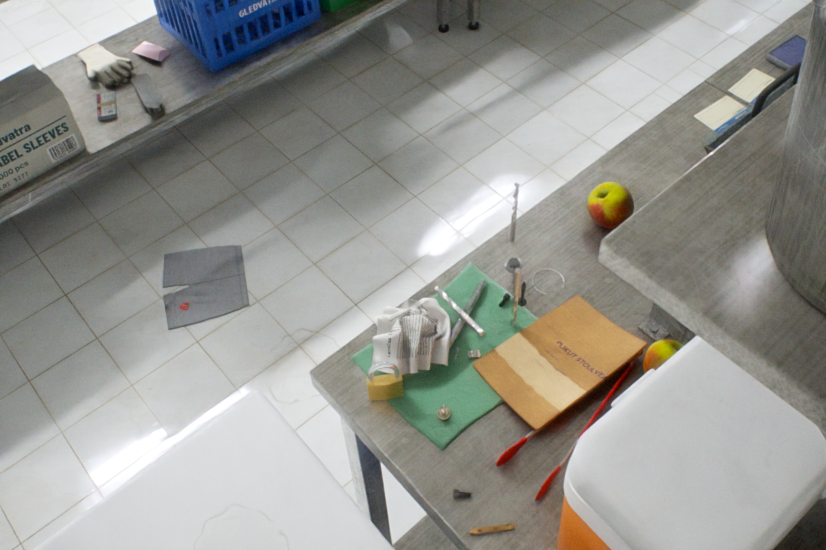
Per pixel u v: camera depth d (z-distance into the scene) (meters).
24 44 3.178
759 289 0.464
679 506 0.762
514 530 1.009
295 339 2.257
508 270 1.224
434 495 1.041
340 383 1.150
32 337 2.287
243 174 2.681
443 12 3.074
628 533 0.778
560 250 1.295
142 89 2.492
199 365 2.212
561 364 1.144
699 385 0.843
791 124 0.429
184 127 2.837
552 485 1.045
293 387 2.159
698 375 0.851
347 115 2.856
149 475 1.054
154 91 2.484
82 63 2.658
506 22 3.178
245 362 2.213
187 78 2.593
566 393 1.100
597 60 3.010
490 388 1.136
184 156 2.743
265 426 1.093
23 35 3.217
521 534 1.006
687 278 0.470
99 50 2.651
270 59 2.644
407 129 2.800
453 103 2.881
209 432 1.090
